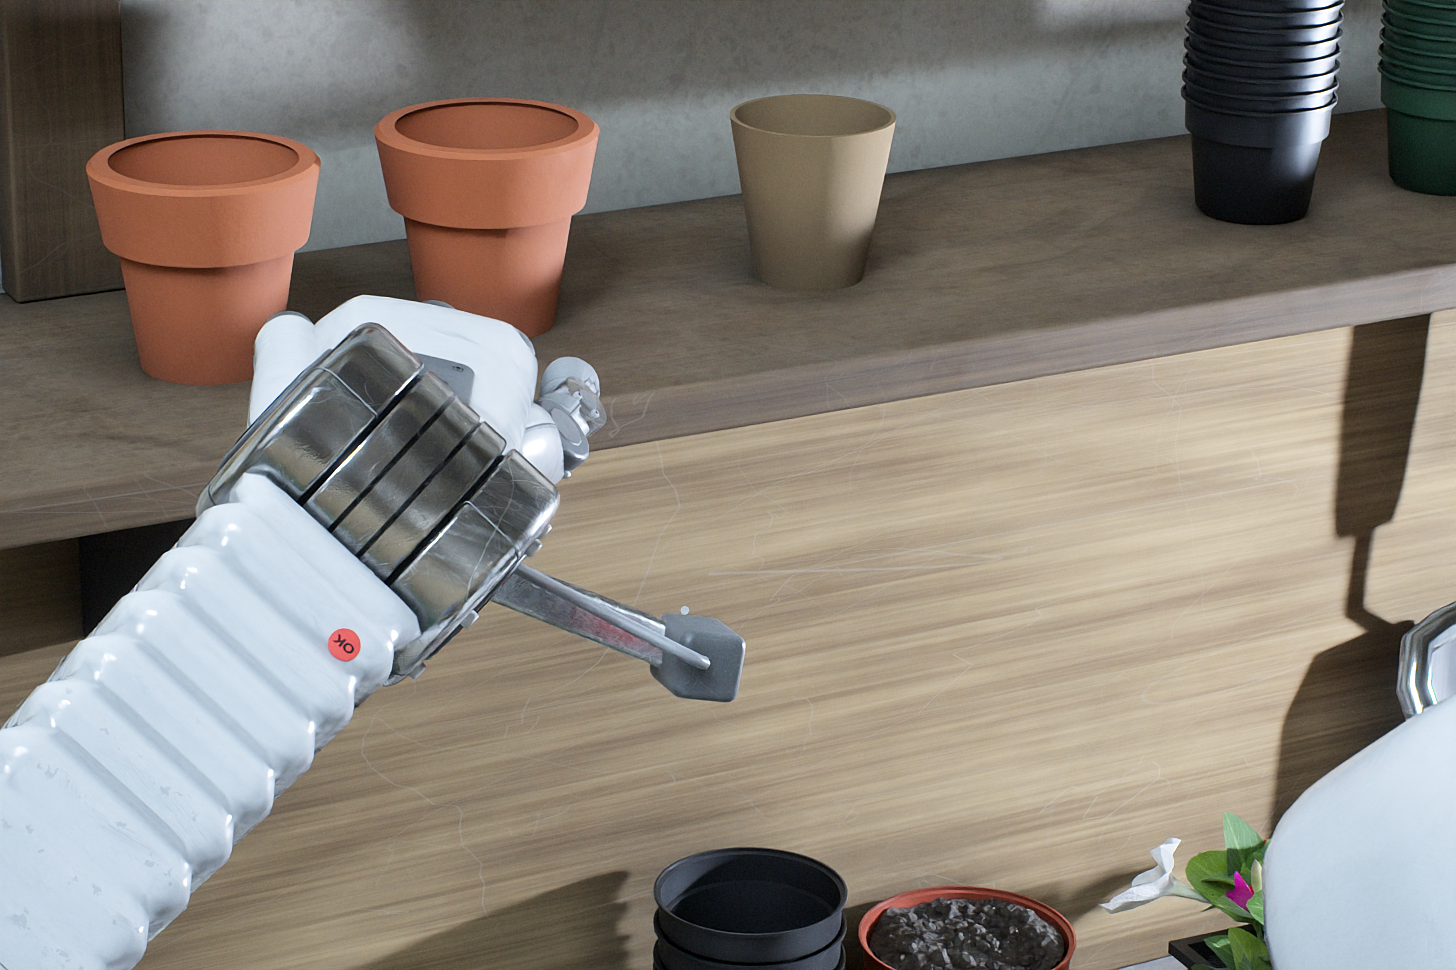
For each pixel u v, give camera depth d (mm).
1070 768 1884
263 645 866
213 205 1403
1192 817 1935
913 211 1683
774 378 1472
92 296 1547
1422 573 1957
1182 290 1579
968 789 1857
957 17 1739
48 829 823
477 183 1458
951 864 1867
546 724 1725
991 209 1688
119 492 1352
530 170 1460
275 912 1687
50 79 1510
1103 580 1856
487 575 898
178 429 1397
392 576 900
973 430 1788
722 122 1696
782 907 1773
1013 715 1856
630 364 1476
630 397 1444
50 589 1583
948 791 1851
